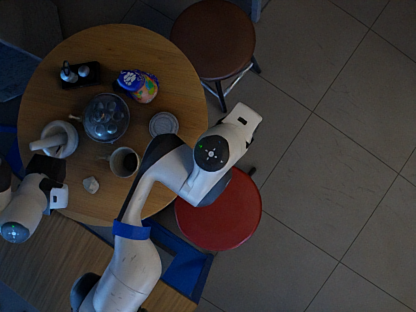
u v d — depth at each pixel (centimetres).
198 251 238.1
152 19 239.0
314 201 253.0
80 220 140.0
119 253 91.6
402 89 250.5
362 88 249.2
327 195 253.1
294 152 250.1
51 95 135.9
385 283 259.5
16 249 155.6
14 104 237.9
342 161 252.0
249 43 170.0
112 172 139.4
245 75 245.0
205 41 168.7
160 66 137.5
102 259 158.0
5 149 239.8
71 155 138.1
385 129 251.9
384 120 251.4
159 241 235.0
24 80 215.6
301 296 257.1
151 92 132.7
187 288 237.9
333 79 247.9
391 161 253.6
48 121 136.6
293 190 251.8
